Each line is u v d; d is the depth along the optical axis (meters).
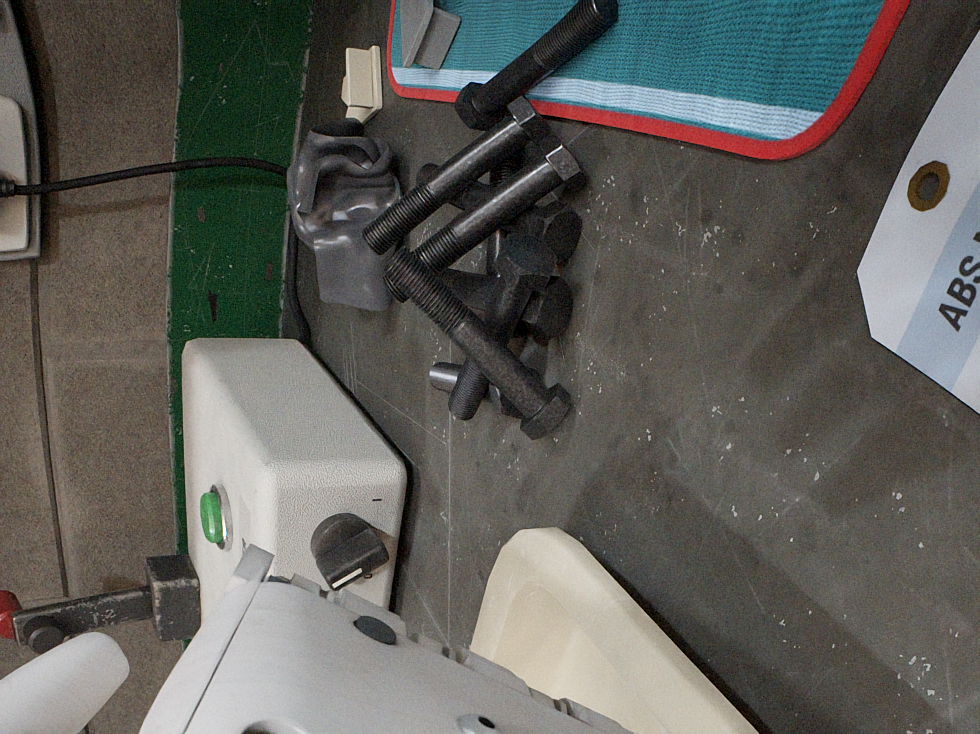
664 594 0.271
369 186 0.372
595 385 0.284
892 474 0.192
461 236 0.275
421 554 0.433
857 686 0.212
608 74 0.239
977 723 0.184
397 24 0.348
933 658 0.191
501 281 0.268
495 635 0.305
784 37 0.183
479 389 0.312
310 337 0.526
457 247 0.278
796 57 0.181
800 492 0.217
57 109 0.430
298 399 0.437
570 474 0.305
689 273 0.236
